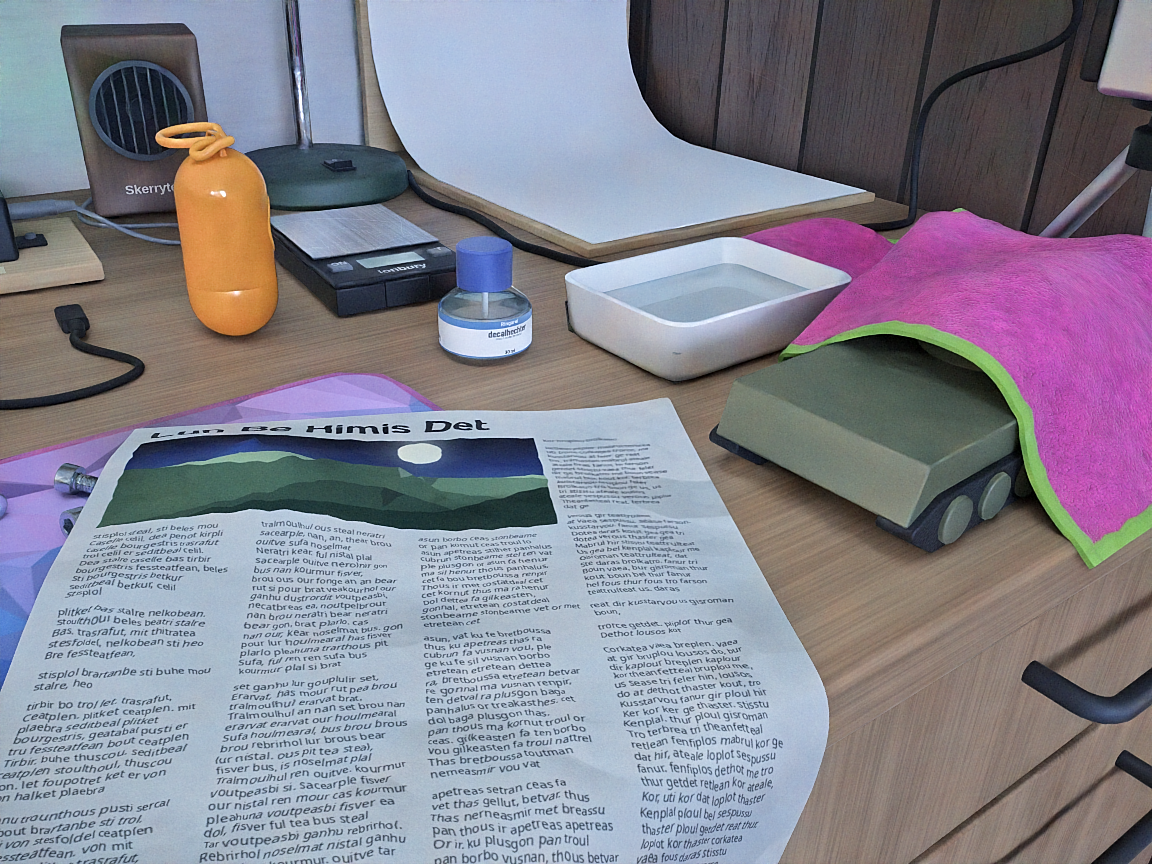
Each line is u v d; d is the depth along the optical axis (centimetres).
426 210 66.9
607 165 77.1
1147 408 36.0
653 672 26.1
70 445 36.4
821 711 25.7
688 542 31.9
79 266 51.6
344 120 79.5
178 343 45.7
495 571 29.9
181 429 37.2
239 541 29.4
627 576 29.8
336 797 22.2
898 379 35.6
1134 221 58.5
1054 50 59.8
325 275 48.9
